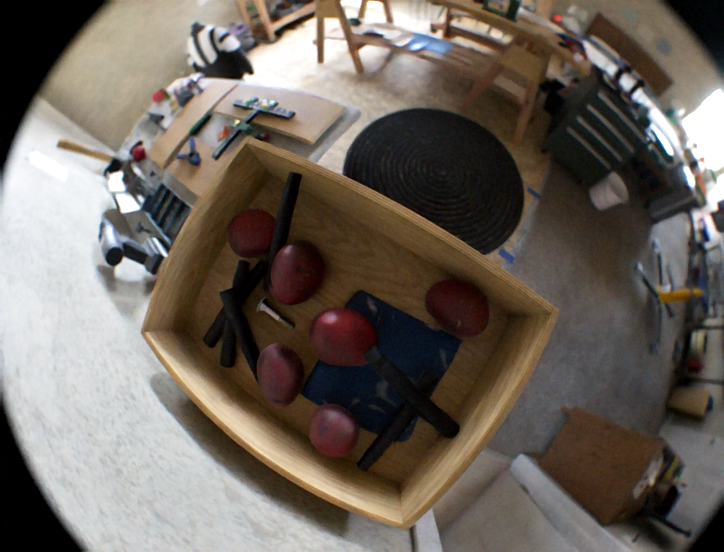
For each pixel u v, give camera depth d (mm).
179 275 270
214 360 320
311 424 248
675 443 682
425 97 1396
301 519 212
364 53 1484
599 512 381
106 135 808
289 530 181
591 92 620
